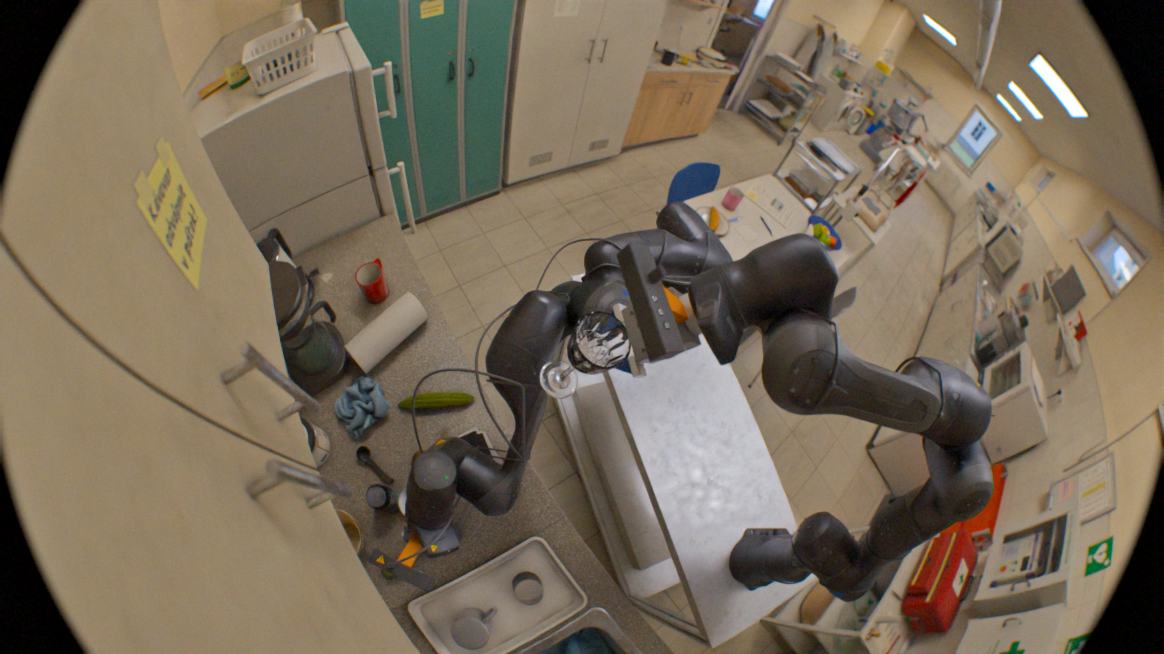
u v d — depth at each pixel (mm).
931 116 4706
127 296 96
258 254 382
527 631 653
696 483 924
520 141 2197
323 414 804
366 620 210
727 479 942
